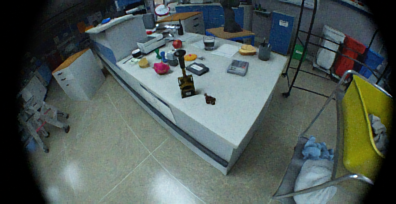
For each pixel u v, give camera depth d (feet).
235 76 2.190
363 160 0.600
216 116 1.643
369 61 3.239
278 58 2.599
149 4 14.249
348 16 3.564
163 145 3.963
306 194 1.633
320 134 3.533
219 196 2.783
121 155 3.687
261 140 3.809
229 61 2.555
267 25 8.002
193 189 2.965
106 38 2.769
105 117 4.944
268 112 4.541
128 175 3.206
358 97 0.993
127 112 5.073
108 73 7.908
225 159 2.072
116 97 5.857
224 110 1.700
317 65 6.071
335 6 3.843
